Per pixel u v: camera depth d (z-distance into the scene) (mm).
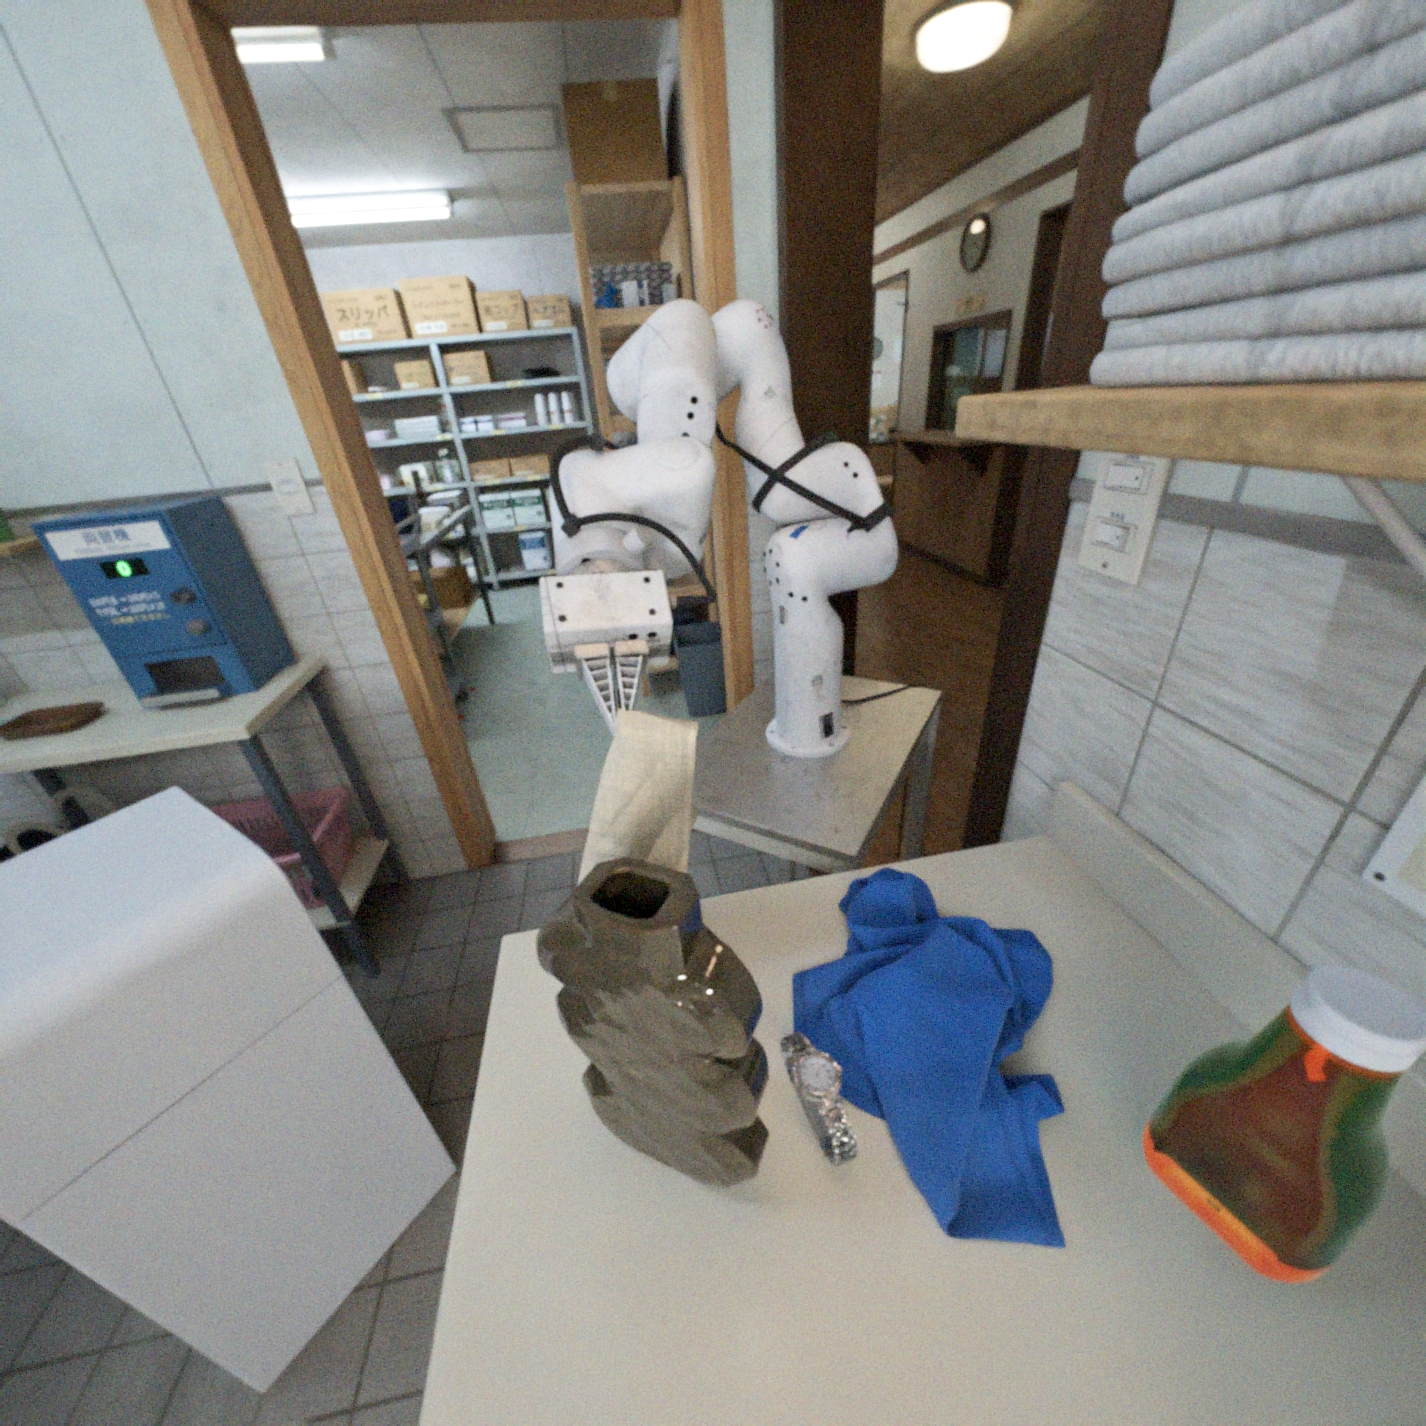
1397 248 141
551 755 2533
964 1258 341
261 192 1132
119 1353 971
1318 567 367
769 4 1086
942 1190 355
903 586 4171
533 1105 436
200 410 1249
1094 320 493
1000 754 721
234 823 1717
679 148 2081
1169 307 203
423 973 1591
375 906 1827
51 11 966
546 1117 428
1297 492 372
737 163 1204
